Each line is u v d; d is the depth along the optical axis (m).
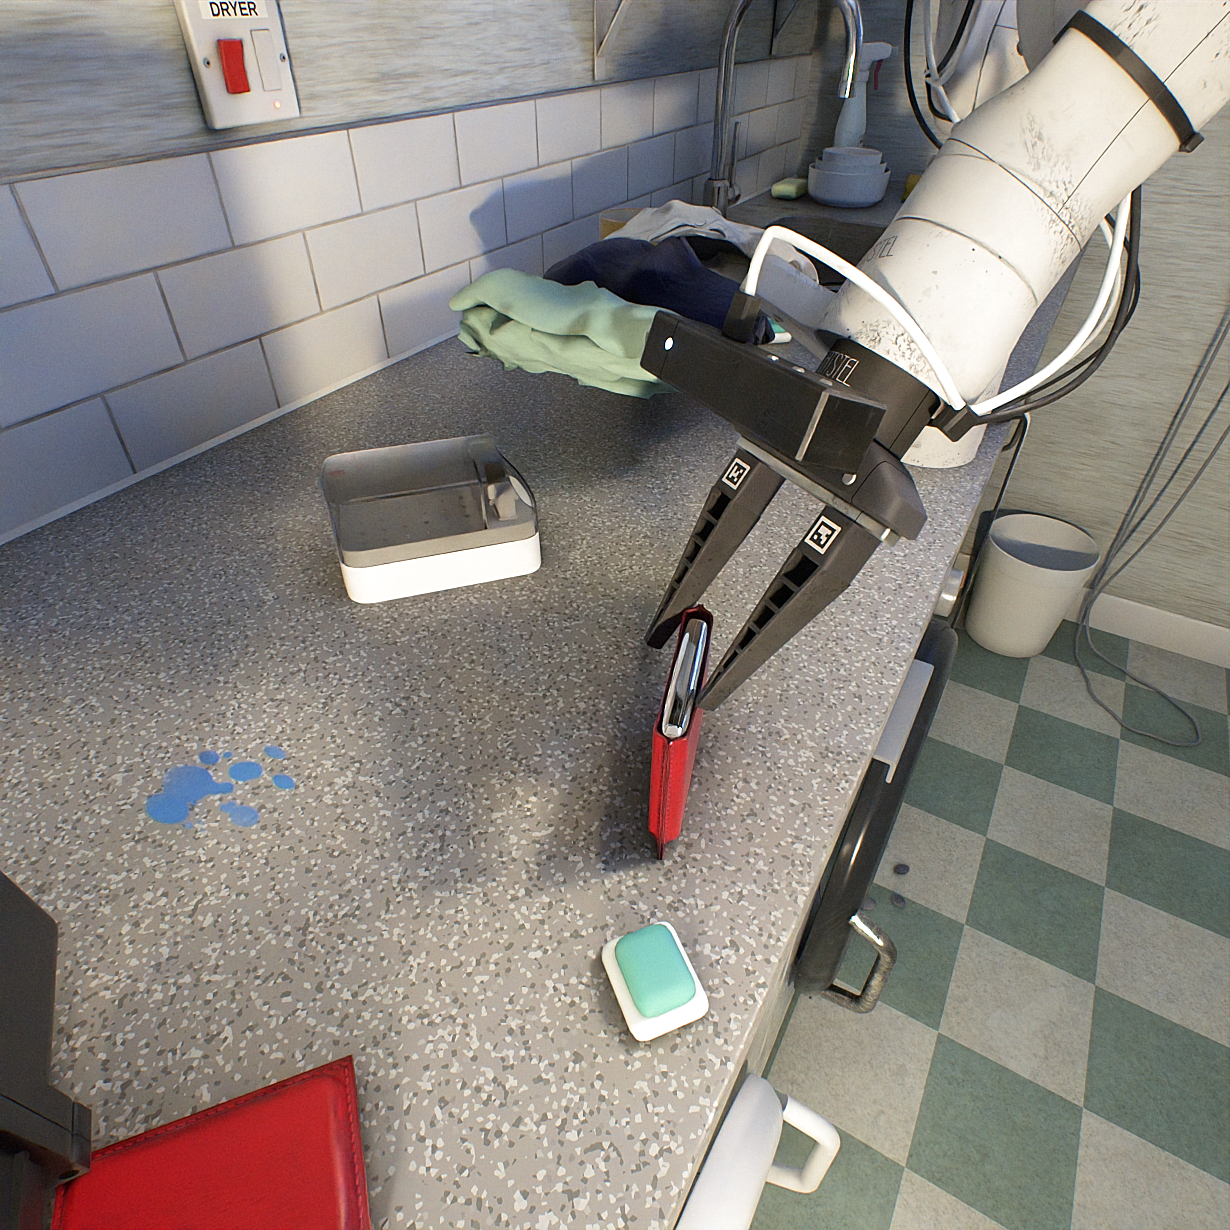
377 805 0.392
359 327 0.799
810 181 1.485
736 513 0.372
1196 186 1.394
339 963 0.328
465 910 0.348
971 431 0.656
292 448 0.693
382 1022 0.310
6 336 0.535
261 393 0.724
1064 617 1.945
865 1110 1.090
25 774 0.405
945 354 0.297
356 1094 0.282
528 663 0.475
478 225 0.901
